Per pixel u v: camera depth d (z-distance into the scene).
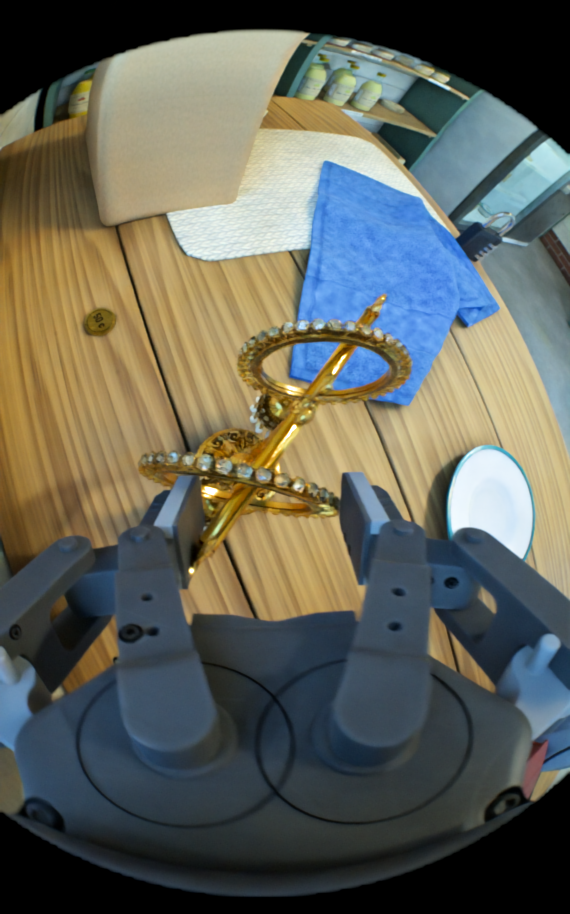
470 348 0.344
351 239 0.321
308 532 0.266
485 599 0.294
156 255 0.278
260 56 0.122
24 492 0.223
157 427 0.254
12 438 0.227
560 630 0.051
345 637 0.062
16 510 0.219
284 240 0.308
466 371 0.335
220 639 0.063
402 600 0.061
